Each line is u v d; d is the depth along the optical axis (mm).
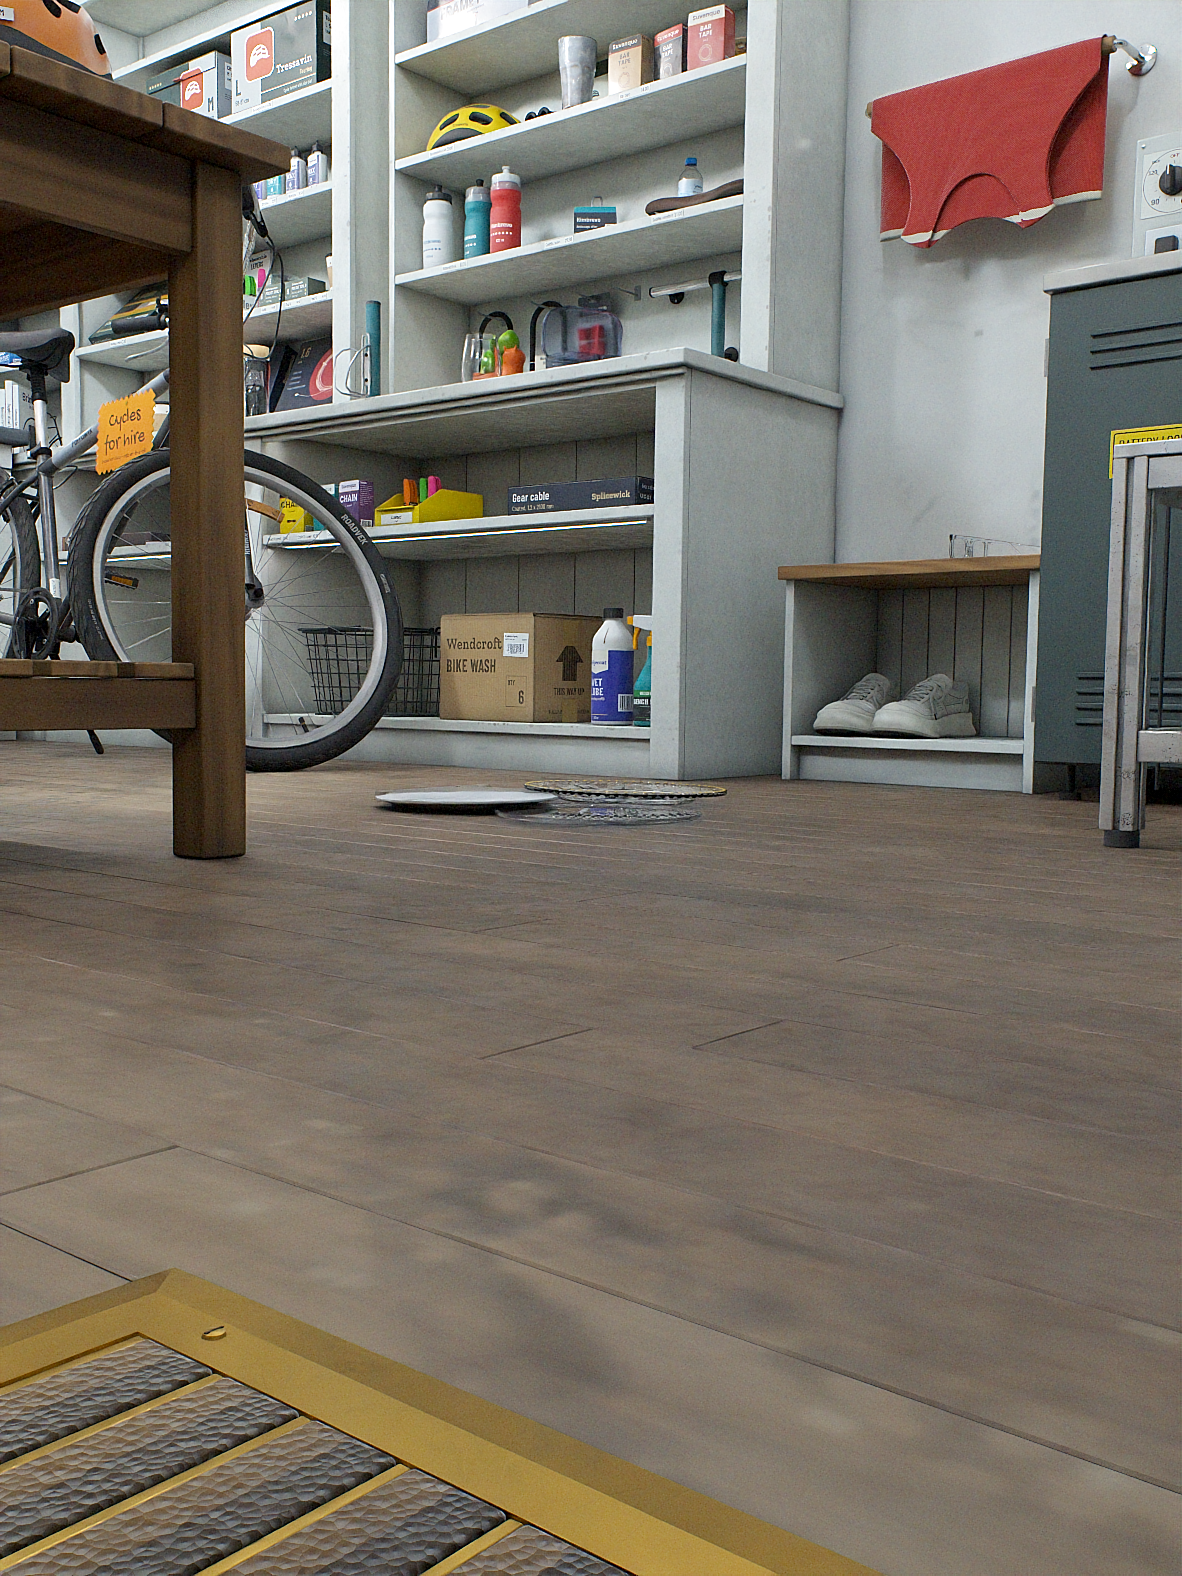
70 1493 336
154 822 1935
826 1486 351
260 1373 393
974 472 3097
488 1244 497
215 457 1522
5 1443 357
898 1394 400
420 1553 314
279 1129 621
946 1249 499
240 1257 484
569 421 3466
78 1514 328
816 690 3045
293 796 2397
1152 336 2369
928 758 2830
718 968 986
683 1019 834
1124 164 2881
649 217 3245
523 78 3790
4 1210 525
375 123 3918
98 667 1438
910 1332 435
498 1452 355
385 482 4007
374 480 3977
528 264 3553
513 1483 341
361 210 3896
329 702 3898
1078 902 1317
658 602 2916
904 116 3025
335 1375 393
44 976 932
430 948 1046
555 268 3584
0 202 1353
